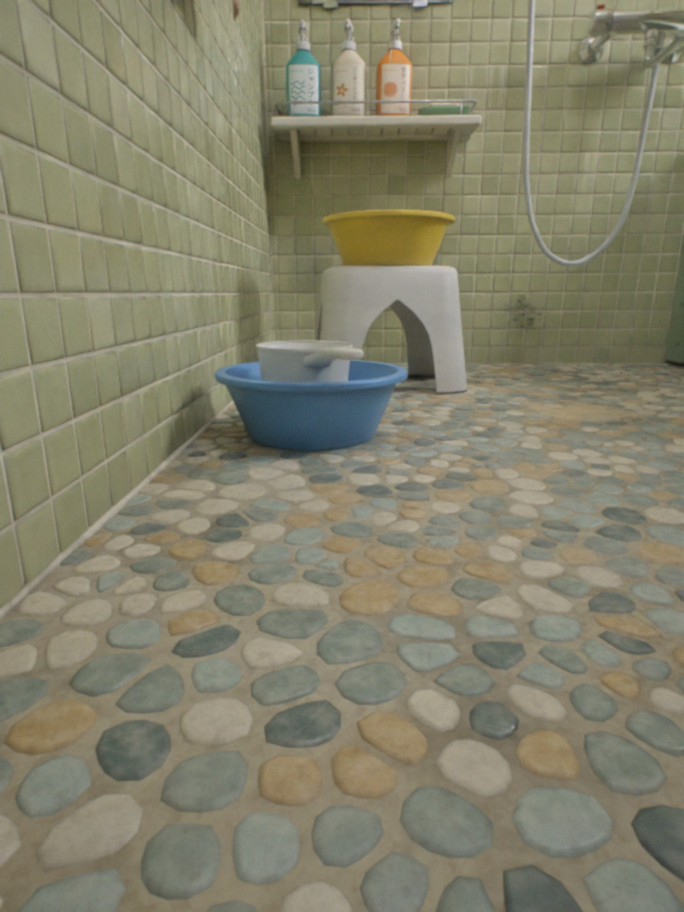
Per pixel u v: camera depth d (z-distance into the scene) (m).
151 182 0.652
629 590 0.401
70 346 0.463
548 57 1.441
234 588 0.401
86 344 0.490
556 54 1.437
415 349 1.380
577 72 1.447
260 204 1.401
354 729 0.274
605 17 1.312
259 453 0.737
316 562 0.443
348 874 0.206
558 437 0.822
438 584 0.407
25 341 0.400
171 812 0.231
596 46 1.398
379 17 1.422
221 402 0.992
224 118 1.020
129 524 0.513
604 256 1.568
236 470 0.670
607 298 1.596
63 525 0.452
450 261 1.577
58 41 0.444
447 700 0.291
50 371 0.432
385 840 0.219
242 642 0.342
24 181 0.398
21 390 0.395
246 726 0.274
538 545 0.470
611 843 0.218
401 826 0.224
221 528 0.507
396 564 0.437
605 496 0.580
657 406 1.033
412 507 0.552
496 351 1.642
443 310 1.133
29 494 0.405
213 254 0.933
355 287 1.105
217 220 0.960
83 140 0.485
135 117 0.600
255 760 0.256
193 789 0.239
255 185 1.330
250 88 1.263
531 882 0.202
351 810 0.229
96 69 0.509
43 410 0.423
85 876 0.204
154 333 0.657
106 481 0.531
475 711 0.283
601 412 0.978
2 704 0.289
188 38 0.791
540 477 0.643
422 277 1.118
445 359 1.150
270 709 0.287
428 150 1.502
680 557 0.447
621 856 0.213
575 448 0.764
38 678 0.309
